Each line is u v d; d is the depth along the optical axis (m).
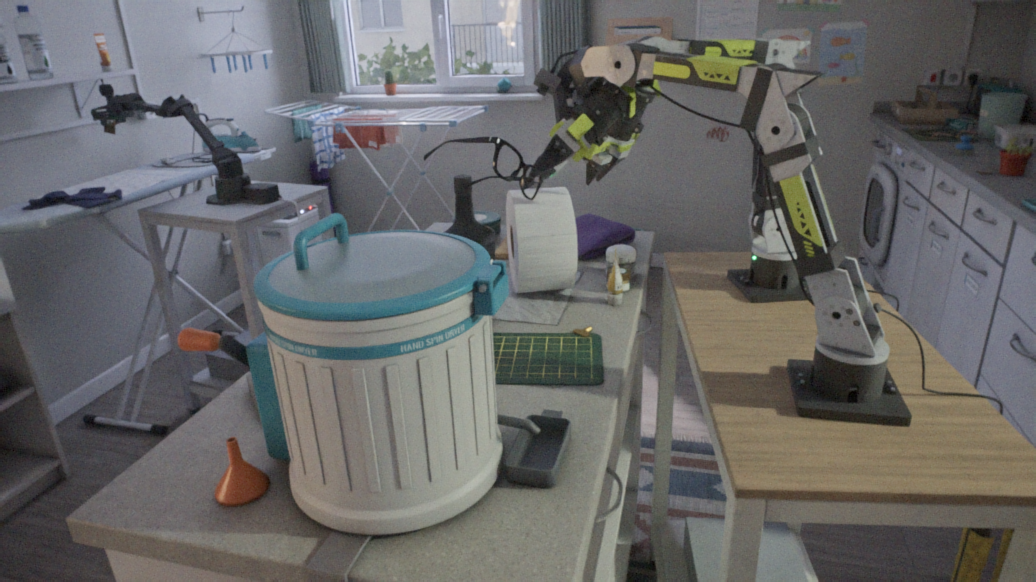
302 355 0.675
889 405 0.903
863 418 0.891
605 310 1.282
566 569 0.688
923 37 3.261
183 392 2.850
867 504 0.777
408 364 0.675
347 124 3.547
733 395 0.971
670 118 3.709
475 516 0.767
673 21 3.525
